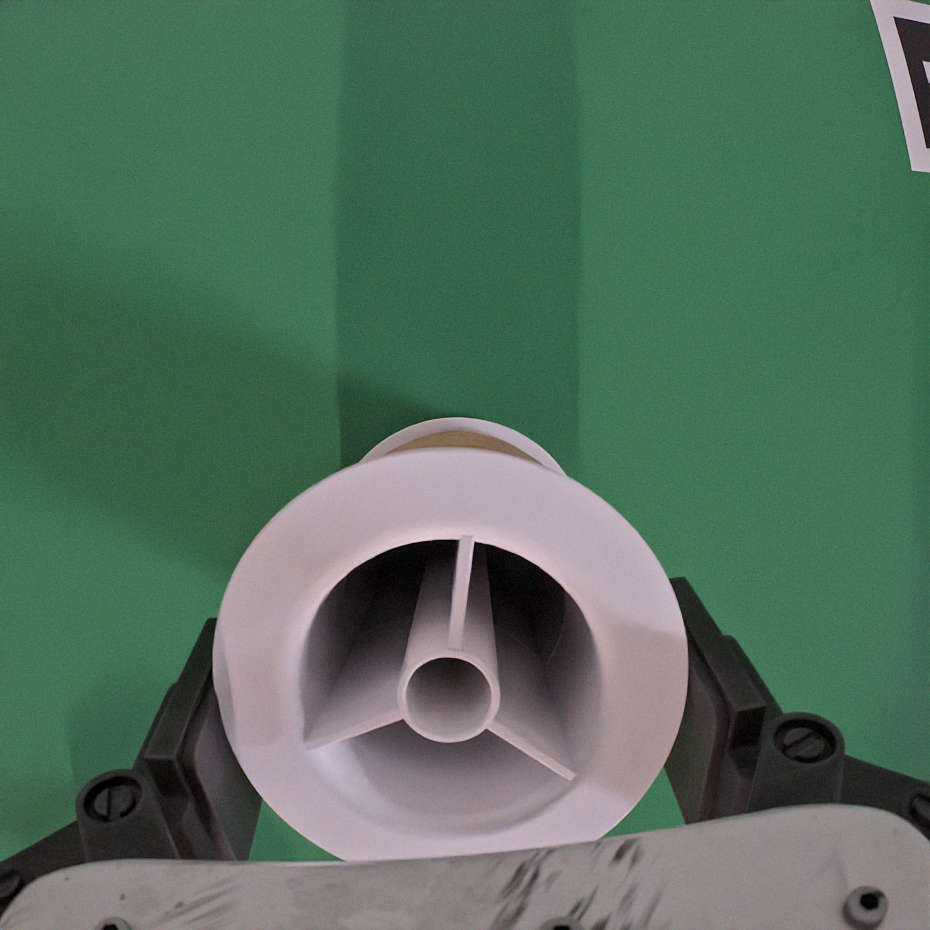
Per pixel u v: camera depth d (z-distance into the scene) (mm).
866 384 190
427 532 98
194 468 195
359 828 104
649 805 208
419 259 187
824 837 53
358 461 195
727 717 89
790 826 55
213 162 184
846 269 186
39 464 196
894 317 187
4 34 177
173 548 199
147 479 196
